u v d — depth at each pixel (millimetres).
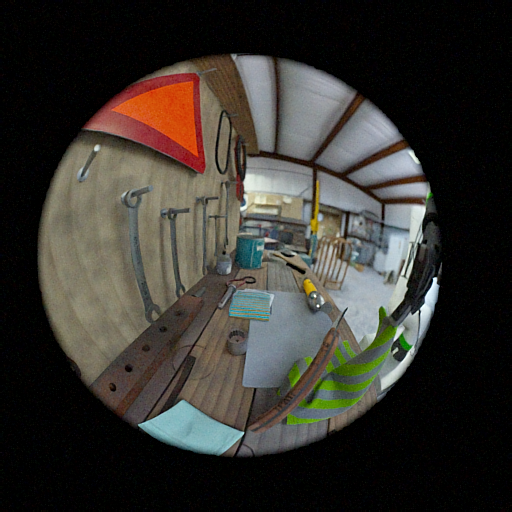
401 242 1720
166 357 171
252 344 236
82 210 70
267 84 717
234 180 770
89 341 62
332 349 121
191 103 151
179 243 349
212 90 190
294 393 83
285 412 59
